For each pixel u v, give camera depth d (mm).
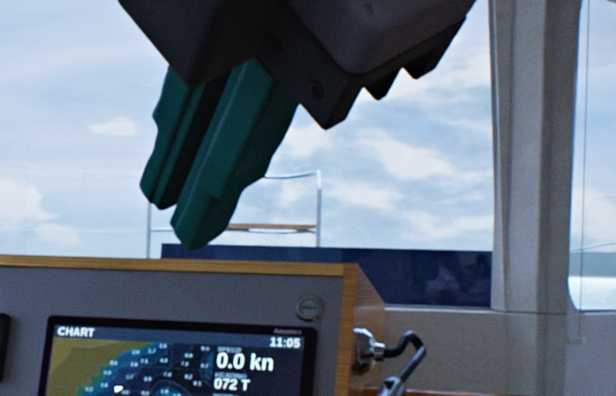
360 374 1806
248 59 322
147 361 1850
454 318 2008
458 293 2404
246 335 1811
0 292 1974
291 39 311
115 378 1860
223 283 1856
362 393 1845
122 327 1876
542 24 1964
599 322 2107
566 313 1978
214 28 298
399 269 2449
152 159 414
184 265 1879
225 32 301
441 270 2421
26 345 1935
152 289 1891
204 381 1814
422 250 2440
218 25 297
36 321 1940
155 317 1878
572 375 2044
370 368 1804
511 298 1989
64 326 1908
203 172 390
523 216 1979
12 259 1976
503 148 1996
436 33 310
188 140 396
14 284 1969
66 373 1888
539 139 1964
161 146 404
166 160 407
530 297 1968
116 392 1854
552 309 1980
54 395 1885
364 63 296
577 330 2054
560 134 1980
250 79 350
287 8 309
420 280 2432
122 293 1905
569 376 2037
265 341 1799
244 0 294
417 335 2019
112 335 1879
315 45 305
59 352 1900
